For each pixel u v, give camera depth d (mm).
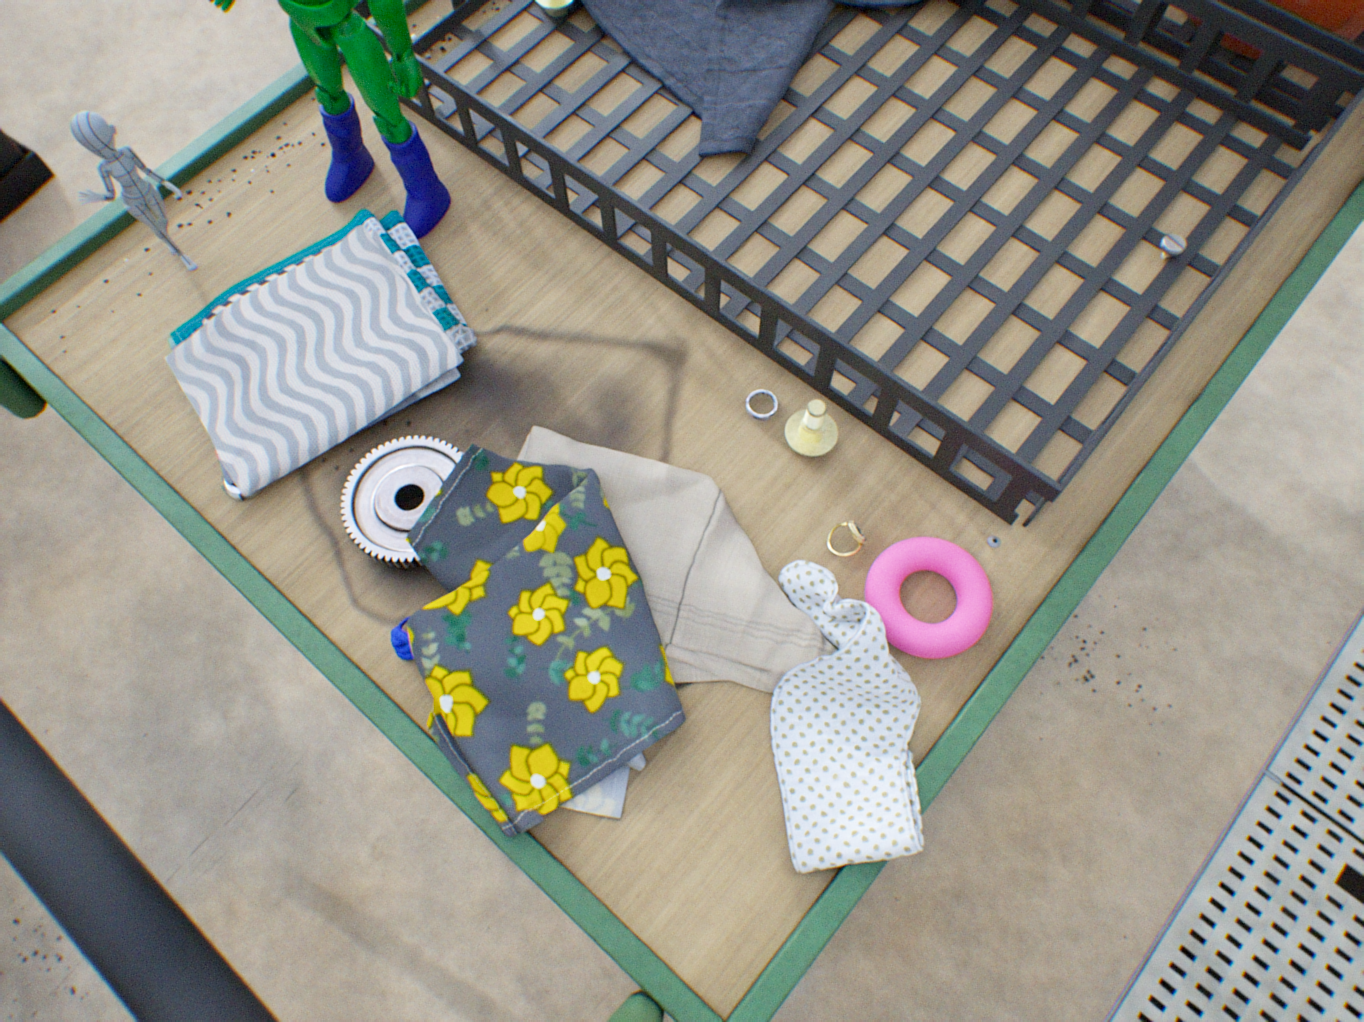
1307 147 713
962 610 560
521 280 681
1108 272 668
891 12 777
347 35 569
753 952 507
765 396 638
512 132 656
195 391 642
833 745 544
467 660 546
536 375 650
